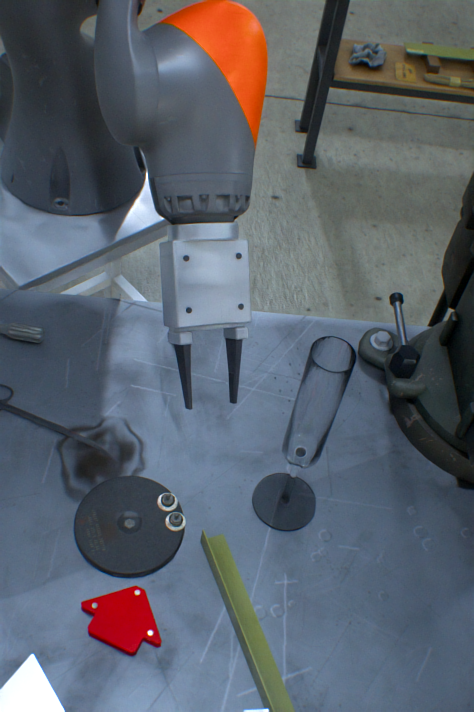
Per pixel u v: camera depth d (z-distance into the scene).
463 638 0.824
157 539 0.836
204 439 0.930
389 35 3.218
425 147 2.793
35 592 0.796
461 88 2.452
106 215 1.348
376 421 0.977
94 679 0.754
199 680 0.765
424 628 0.825
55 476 0.876
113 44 0.750
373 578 0.852
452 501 0.922
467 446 0.899
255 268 2.329
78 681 0.751
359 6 3.328
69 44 1.150
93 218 1.340
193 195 0.788
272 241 2.407
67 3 1.093
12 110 1.304
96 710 0.737
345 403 0.987
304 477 0.916
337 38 2.315
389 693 0.781
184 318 0.821
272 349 1.024
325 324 1.062
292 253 2.387
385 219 2.535
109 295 2.008
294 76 2.955
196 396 0.965
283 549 0.859
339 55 2.476
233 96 0.773
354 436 0.959
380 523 0.893
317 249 2.411
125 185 1.355
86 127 1.254
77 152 1.276
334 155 2.700
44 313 1.012
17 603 0.787
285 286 2.301
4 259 1.259
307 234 2.446
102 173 1.313
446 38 3.262
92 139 1.272
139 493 0.865
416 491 0.924
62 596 0.797
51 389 0.944
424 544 0.884
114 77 0.755
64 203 1.333
